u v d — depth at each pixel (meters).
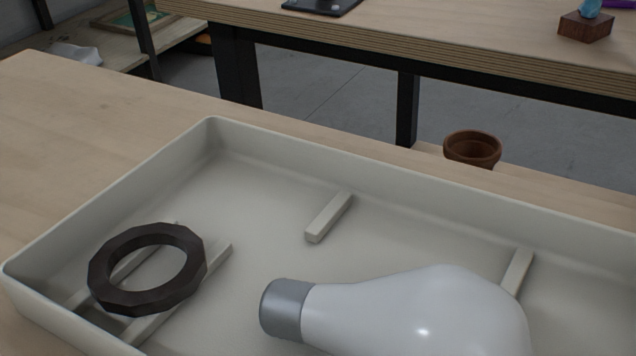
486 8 0.555
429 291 0.197
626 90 0.443
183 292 0.263
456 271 0.205
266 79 2.360
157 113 0.429
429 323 0.190
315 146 0.327
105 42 2.323
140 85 0.469
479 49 0.488
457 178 0.342
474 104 2.093
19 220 0.337
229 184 0.347
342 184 0.333
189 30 2.367
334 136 0.388
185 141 0.348
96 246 0.308
